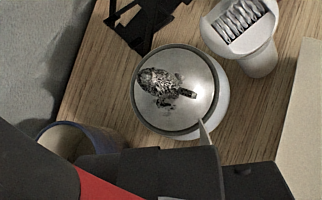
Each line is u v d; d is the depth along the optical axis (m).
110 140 0.449
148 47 0.476
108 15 0.524
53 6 0.483
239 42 0.300
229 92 0.430
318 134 0.352
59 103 0.562
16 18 0.431
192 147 0.139
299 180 0.353
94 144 0.410
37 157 0.079
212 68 0.402
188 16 0.491
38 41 0.479
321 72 0.356
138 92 0.418
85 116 0.520
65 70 0.551
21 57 0.460
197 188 0.125
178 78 0.390
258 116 0.455
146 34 0.463
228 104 0.431
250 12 0.290
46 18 0.479
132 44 0.472
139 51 0.502
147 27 0.453
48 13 0.479
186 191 0.125
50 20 0.487
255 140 0.453
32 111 0.511
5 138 0.077
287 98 0.446
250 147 0.454
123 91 0.507
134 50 0.508
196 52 0.408
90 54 0.526
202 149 0.136
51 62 0.517
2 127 0.079
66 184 0.074
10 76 0.452
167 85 0.370
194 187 0.125
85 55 0.528
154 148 0.138
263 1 0.286
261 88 0.456
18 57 0.455
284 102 0.447
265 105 0.453
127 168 0.128
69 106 0.528
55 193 0.070
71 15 0.523
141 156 0.133
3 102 0.454
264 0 0.285
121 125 0.504
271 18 0.294
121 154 0.136
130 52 0.509
